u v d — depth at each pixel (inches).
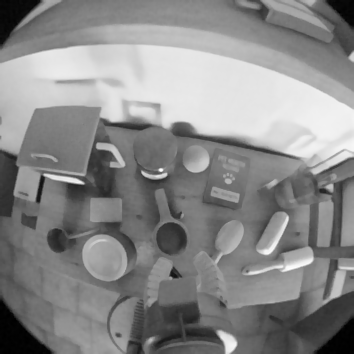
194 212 19.65
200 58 11.76
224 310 5.96
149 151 15.71
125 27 3.46
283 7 3.80
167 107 17.98
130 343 29.93
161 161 15.57
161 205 16.98
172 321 4.99
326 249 20.75
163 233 18.23
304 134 17.90
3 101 16.80
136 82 14.87
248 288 17.81
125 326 31.85
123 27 3.46
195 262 10.16
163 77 14.07
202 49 4.00
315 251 23.07
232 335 4.83
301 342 26.08
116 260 13.70
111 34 3.64
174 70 13.21
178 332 4.69
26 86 14.64
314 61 3.71
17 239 42.00
